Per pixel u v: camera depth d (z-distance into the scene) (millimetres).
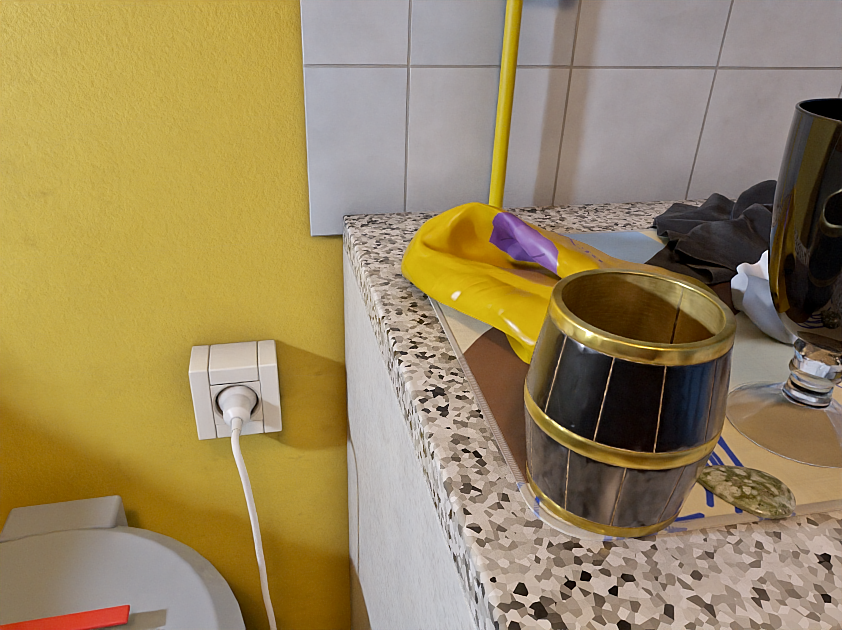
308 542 791
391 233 561
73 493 683
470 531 264
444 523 296
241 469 562
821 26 619
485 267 416
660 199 668
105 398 640
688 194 673
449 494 284
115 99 519
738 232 520
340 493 766
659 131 632
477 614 254
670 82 611
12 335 589
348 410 685
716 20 593
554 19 559
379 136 572
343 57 535
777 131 662
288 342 657
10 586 534
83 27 491
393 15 529
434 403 342
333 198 589
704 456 245
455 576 284
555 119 602
